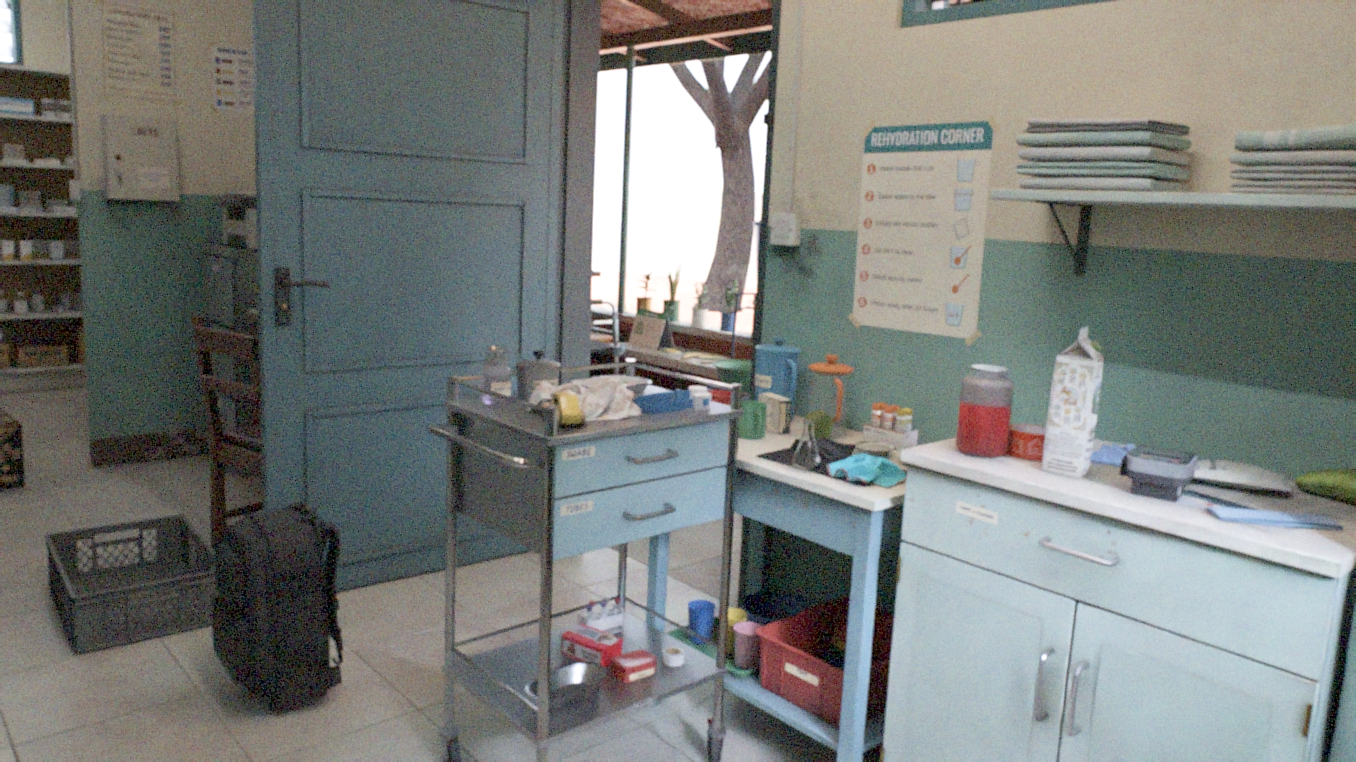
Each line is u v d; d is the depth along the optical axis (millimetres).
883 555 2485
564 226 3507
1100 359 1713
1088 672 1628
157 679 2534
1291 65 1730
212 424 3251
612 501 1929
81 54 4110
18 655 2627
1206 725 1489
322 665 2393
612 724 2420
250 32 4544
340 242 2964
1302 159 1544
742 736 2393
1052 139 1840
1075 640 1641
